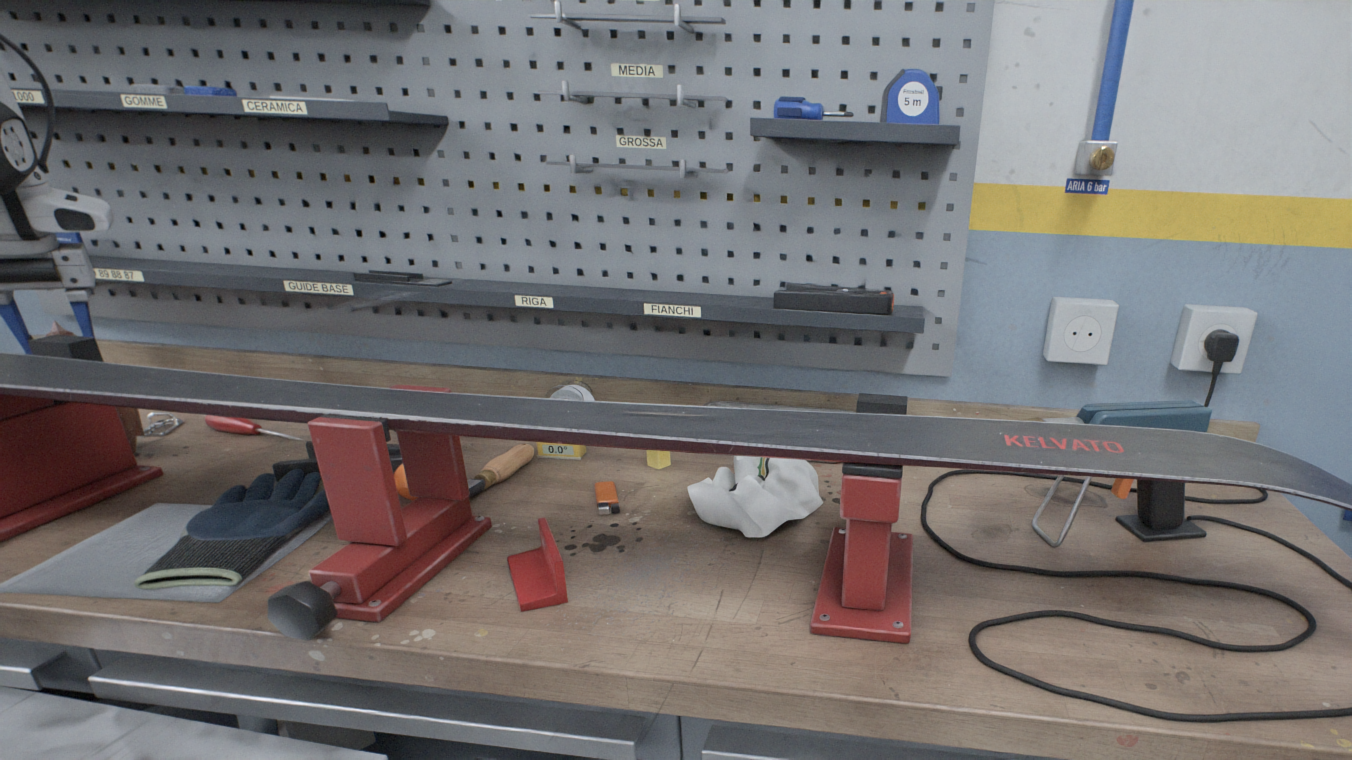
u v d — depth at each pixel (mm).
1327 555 855
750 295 1103
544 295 1004
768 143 1015
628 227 1084
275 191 1124
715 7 957
